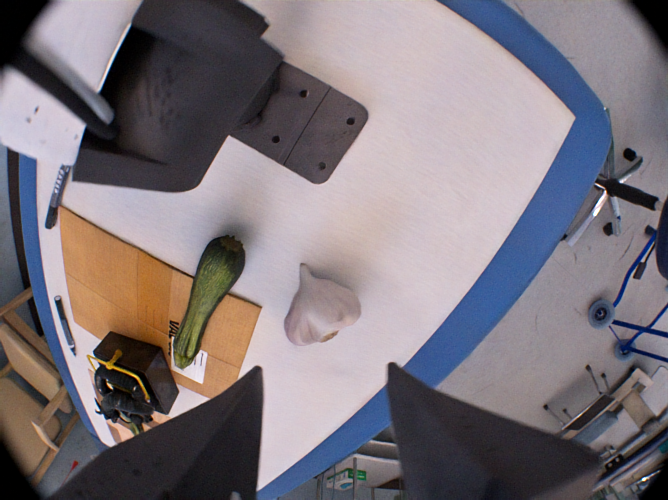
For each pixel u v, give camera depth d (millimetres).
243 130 192
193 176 99
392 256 246
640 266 482
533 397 1334
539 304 1014
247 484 61
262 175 217
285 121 189
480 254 243
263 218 234
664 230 360
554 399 1372
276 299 269
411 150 206
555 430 1615
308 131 192
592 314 992
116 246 245
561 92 176
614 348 1182
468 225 231
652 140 650
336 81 184
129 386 252
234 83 78
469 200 221
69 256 253
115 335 299
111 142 68
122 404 233
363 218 232
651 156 680
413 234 236
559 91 176
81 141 57
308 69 180
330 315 212
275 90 172
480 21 159
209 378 327
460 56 169
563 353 1164
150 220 235
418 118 194
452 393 1262
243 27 63
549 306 1020
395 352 296
